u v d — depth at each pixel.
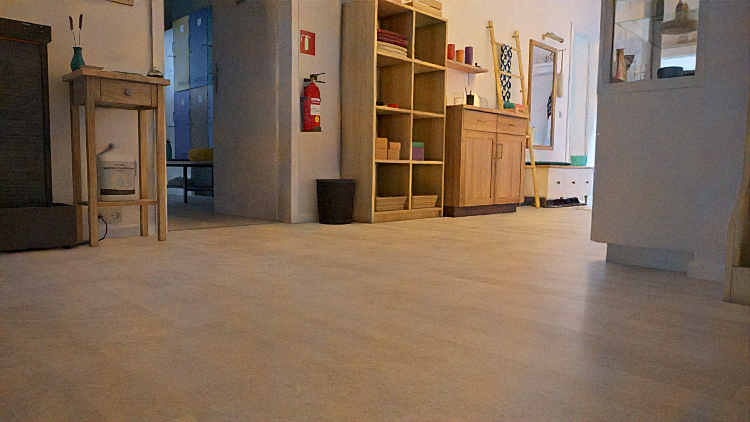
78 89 2.447
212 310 1.382
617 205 2.167
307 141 3.605
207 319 1.300
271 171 3.672
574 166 5.665
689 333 1.244
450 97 4.706
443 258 2.249
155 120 2.841
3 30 2.249
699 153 1.950
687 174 1.981
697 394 0.900
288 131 3.511
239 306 1.426
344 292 1.606
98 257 2.141
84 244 2.482
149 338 1.150
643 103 2.078
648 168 2.077
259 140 3.758
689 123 1.968
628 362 1.049
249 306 1.428
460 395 0.885
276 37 3.563
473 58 4.913
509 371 0.994
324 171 3.731
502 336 1.203
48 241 2.292
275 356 1.054
